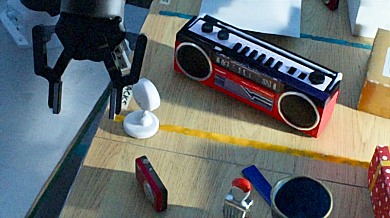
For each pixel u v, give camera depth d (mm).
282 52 1363
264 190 1225
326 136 1350
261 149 1313
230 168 1273
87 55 772
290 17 1580
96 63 1614
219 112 1381
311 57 1531
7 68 1581
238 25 1548
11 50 1631
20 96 1514
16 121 1456
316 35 1593
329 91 1287
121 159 1271
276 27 1548
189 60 1415
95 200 1195
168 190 1224
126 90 1410
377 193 1193
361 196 1241
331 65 1515
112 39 770
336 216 1203
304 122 1330
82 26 766
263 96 1349
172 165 1269
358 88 1464
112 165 1258
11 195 1307
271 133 1347
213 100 1405
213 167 1272
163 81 1438
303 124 1335
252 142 1325
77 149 2225
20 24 1642
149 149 1294
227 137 1330
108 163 1261
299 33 1545
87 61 1618
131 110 1368
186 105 1389
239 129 1349
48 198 1942
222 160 1286
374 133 1365
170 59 1492
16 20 1622
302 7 1674
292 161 1295
